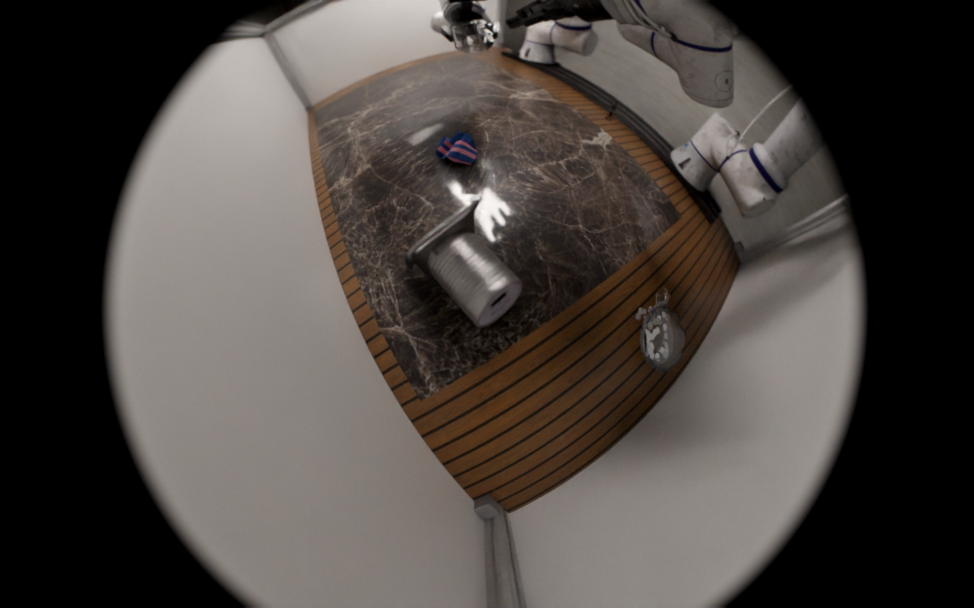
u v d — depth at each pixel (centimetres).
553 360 38.2
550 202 43.8
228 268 11.3
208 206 8.0
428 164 45.2
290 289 22.1
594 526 19.2
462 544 19.1
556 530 22.4
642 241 43.2
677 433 24.9
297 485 8.9
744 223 65.4
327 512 9.3
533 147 47.1
